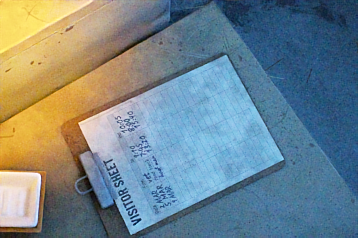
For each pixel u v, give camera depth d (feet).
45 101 3.666
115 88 3.697
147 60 3.751
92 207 3.497
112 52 4.034
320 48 6.472
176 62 3.752
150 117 3.635
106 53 3.993
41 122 3.629
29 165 3.557
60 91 3.685
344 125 6.243
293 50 6.459
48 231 3.455
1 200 3.424
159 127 3.619
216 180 3.539
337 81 6.373
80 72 4.013
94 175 3.500
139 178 3.533
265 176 3.568
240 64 3.757
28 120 3.631
